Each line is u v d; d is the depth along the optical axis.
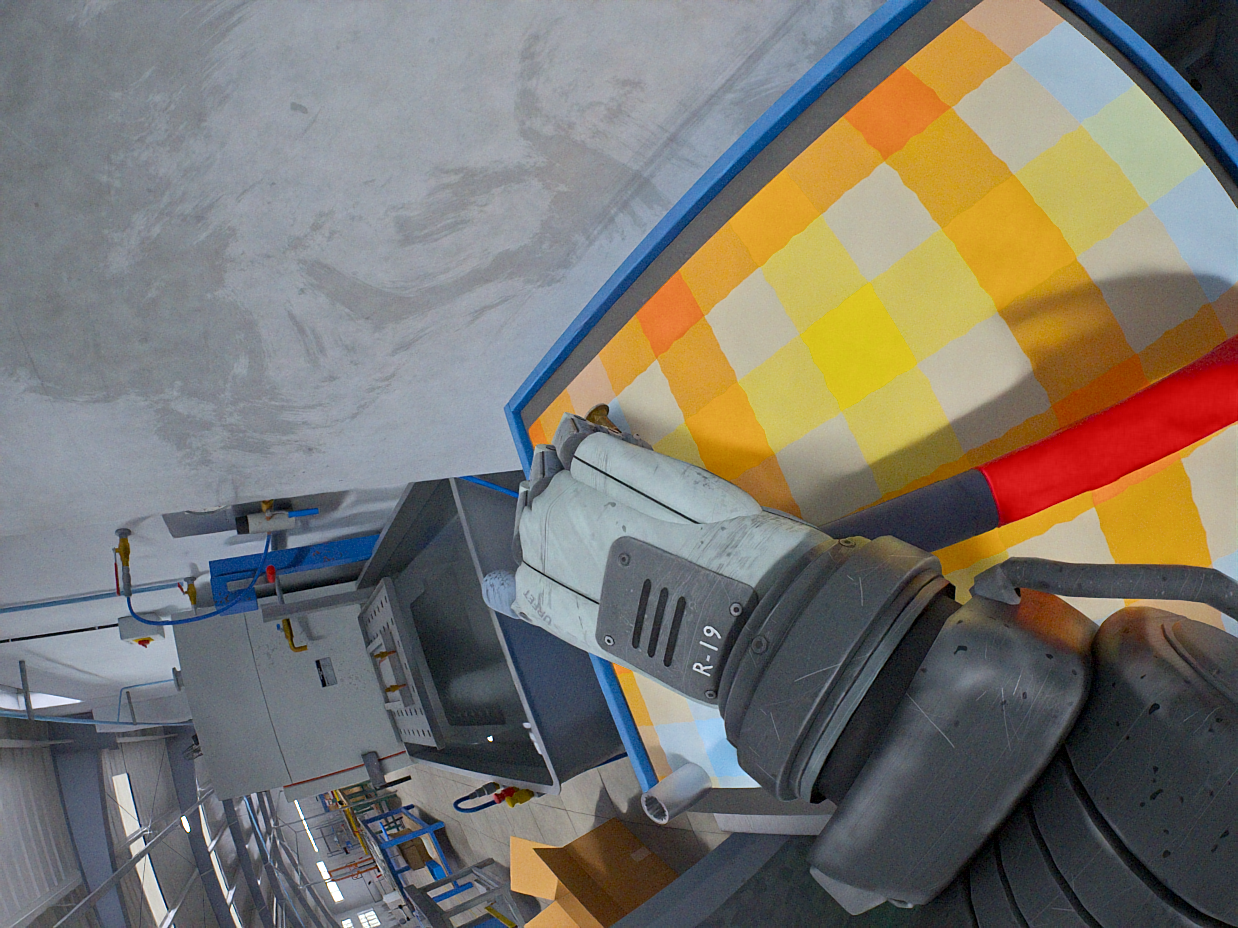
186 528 0.829
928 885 0.065
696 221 0.293
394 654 1.189
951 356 0.194
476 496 0.855
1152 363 0.121
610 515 0.130
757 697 0.087
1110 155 0.111
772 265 0.258
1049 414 0.162
